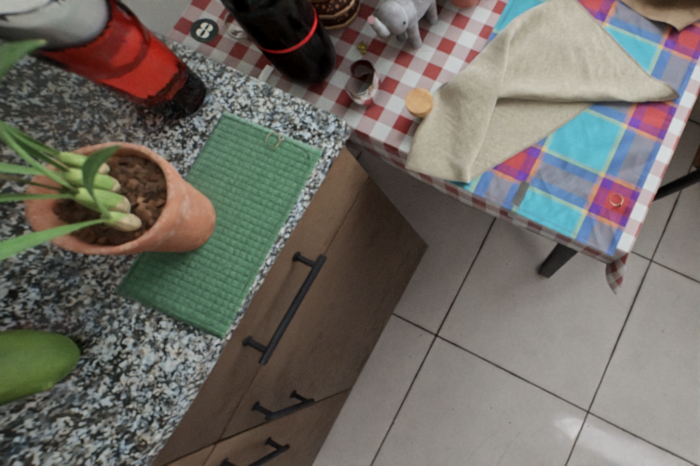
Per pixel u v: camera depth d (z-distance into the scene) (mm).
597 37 665
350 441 1255
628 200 614
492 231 1379
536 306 1329
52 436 439
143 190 395
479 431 1257
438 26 675
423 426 1262
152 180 398
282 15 508
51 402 445
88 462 433
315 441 1073
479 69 638
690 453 1239
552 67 653
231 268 469
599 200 614
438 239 1376
